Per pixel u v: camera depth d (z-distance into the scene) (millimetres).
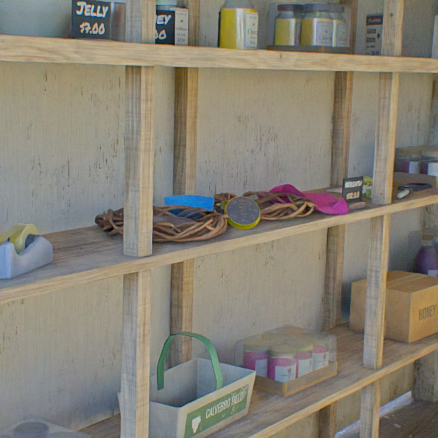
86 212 2030
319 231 2842
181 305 2281
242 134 2460
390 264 3258
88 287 2064
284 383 2258
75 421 2084
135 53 1573
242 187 2489
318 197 2515
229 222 2000
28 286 1455
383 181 2418
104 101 2034
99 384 2132
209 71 2315
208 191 2371
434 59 2503
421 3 3194
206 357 2452
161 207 2035
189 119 2211
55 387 2021
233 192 2459
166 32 1765
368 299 2484
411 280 2885
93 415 2129
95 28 1558
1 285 1436
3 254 1471
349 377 2425
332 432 2975
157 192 2212
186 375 2183
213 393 1990
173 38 1766
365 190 2576
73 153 1978
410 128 3251
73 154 1979
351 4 2747
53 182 1943
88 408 2113
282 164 2632
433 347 2756
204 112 2319
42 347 1976
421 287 2796
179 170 2236
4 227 1854
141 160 1648
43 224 1935
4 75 1809
